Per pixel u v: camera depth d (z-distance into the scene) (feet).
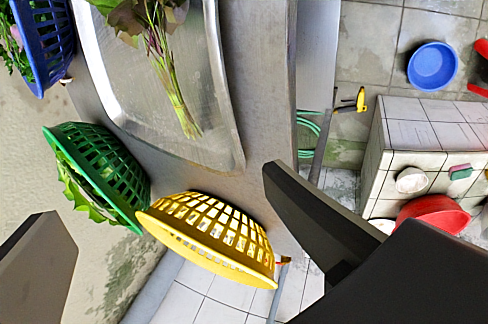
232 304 1.338
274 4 0.417
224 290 1.479
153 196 1.012
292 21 0.458
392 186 2.147
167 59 0.406
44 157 0.560
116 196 0.558
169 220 0.499
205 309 1.178
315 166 1.733
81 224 0.682
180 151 0.591
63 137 0.479
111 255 0.825
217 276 1.631
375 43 2.973
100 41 0.531
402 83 3.148
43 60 0.372
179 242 0.739
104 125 0.772
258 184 0.659
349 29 2.941
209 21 0.377
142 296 0.855
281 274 1.802
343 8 2.844
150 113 0.613
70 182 0.434
